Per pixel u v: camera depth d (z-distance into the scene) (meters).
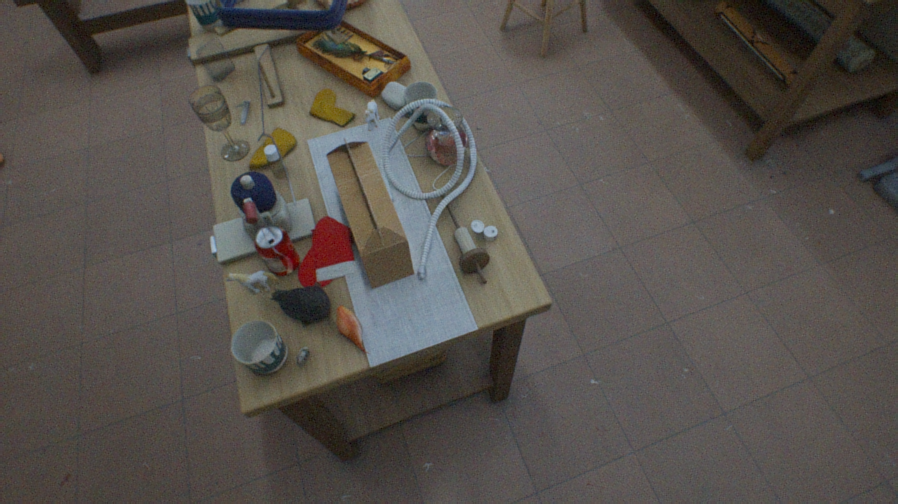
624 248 1.983
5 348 1.827
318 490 1.556
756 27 2.364
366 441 1.628
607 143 2.273
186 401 1.710
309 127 1.296
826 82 2.159
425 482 1.560
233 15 1.307
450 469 1.578
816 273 1.904
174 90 2.530
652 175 2.170
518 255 1.081
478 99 2.442
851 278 1.890
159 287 1.943
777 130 2.046
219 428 1.661
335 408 1.489
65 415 1.696
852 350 1.745
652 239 2.001
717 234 2.006
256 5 1.580
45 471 1.605
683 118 2.342
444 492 1.544
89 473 1.598
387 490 1.551
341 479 1.571
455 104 2.428
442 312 1.013
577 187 2.146
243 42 1.454
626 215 2.065
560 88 2.468
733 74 2.200
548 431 1.630
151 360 1.790
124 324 1.865
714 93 2.423
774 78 2.180
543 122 2.351
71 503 1.554
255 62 1.436
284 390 0.941
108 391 1.735
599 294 1.881
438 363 1.553
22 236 2.085
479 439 1.622
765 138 2.090
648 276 1.915
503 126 2.344
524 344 1.786
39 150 2.338
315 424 1.209
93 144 2.349
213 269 1.979
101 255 2.026
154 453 1.625
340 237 1.103
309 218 1.129
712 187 2.128
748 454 1.579
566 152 2.251
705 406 1.659
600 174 2.180
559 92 2.453
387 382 1.526
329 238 1.110
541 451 1.599
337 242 1.102
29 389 1.746
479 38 2.685
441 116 1.112
